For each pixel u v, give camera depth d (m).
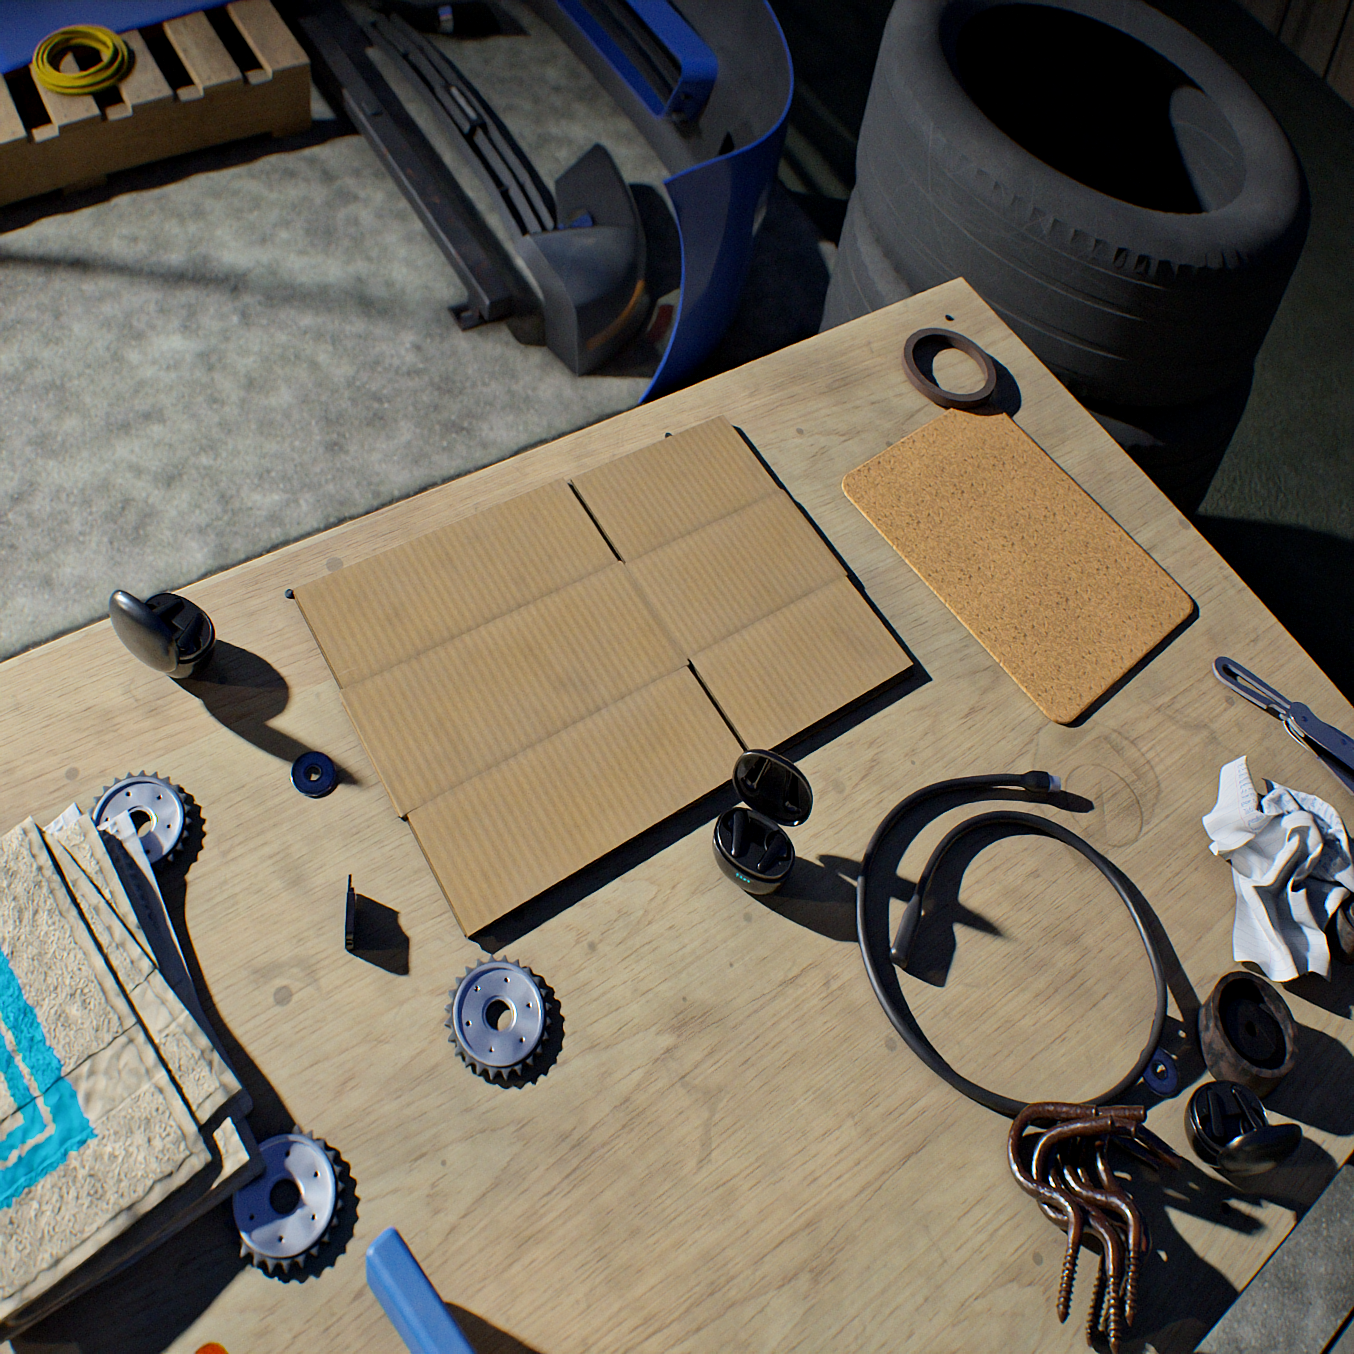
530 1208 0.792
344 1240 0.763
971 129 1.624
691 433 1.200
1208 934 0.997
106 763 0.910
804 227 2.957
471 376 2.480
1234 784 1.042
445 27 3.100
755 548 1.131
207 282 2.494
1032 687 1.104
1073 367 1.656
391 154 2.694
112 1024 0.781
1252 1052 0.919
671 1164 0.823
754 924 0.930
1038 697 1.098
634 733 0.996
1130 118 2.072
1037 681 1.108
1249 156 1.770
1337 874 1.000
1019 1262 0.827
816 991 0.909
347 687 0.973
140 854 0.861
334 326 2.488
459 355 2.507
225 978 0.839
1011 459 1.267
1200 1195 0.874
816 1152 0.844
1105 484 1.277
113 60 2.591
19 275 2.417
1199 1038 0.938
